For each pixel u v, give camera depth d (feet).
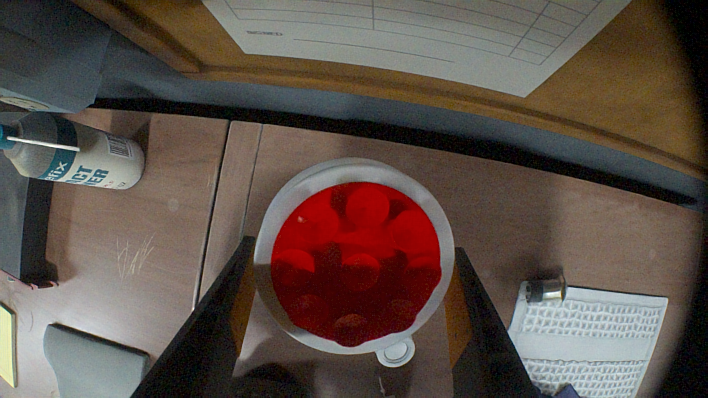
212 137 1.125
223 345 0.364
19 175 1.172
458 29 0.387
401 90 0.629
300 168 1.052
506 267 0.890
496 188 0.915
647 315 0.718
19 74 0.469
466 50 0.433
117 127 1.221
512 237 0.893
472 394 0.304
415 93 0.622
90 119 1.259
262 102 1.123
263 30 0.515
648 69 0.276
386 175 0.424
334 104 1.000
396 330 0.426
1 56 0.425
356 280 0.426
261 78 0.703
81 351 1.143
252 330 1.050
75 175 0.906
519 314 0.858
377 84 0.639
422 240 0.413
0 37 0.411
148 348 1.131
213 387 0.330
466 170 0.940
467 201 0.933
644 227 0.763
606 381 0.738
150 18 0.517
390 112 0.963
